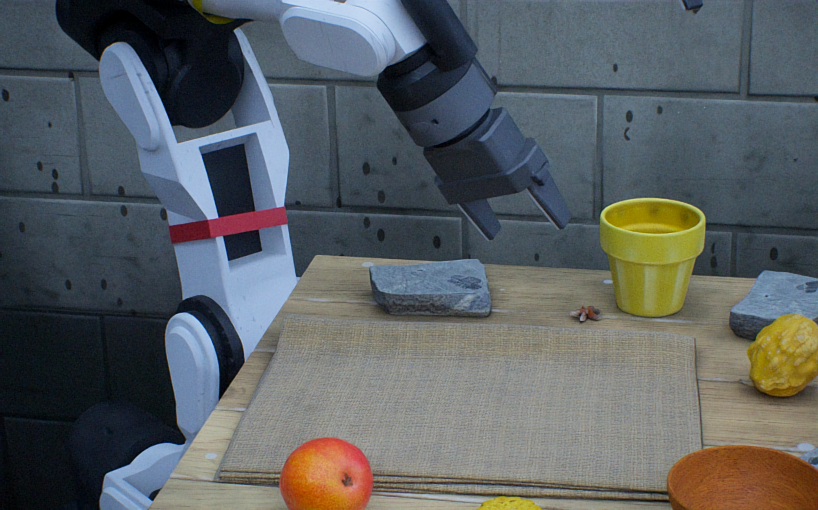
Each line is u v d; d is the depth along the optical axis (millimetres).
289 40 1483
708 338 1585
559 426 1415
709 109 2330
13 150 2569
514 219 2456
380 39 1427
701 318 1628
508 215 2456
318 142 2465
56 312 2674
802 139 2321
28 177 2583
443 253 2496
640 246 1584
